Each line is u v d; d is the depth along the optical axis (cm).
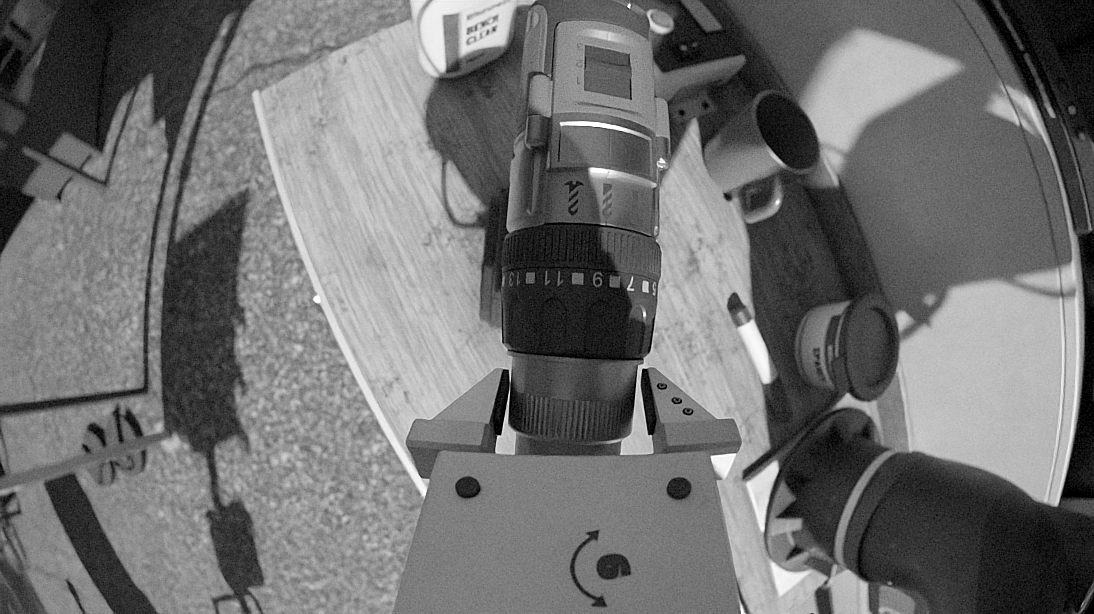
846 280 39.6
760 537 35.9
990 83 13.0
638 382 35.7
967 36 12.8
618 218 12.8
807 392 38.2
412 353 33.4
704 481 9.2
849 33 24.5
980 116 15.7
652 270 13.5
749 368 37.3
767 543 34.2
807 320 37.3
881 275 35.0
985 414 22.8
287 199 32.8
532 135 13.1
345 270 33.2
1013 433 18.4
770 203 30.9
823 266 39.8
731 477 36.2
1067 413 10.6
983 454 23.0
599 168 12.5
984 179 17.9
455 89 35.7
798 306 38.8
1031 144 11.3
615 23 13.5
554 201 13.0
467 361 34.0
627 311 12.8
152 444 91.2
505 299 14.2
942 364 28.9
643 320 13.4
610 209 12.8
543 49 14.0
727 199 38.5
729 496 36.0
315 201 33.3
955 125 18.8
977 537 11.1
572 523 8.7
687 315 36.8
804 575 35.5
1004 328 19.4
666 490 9.2
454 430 12.2
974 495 14.0
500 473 10.1
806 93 33.9
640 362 13.8
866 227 34.7
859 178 32.9
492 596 7.1
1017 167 13.7
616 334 12.7
